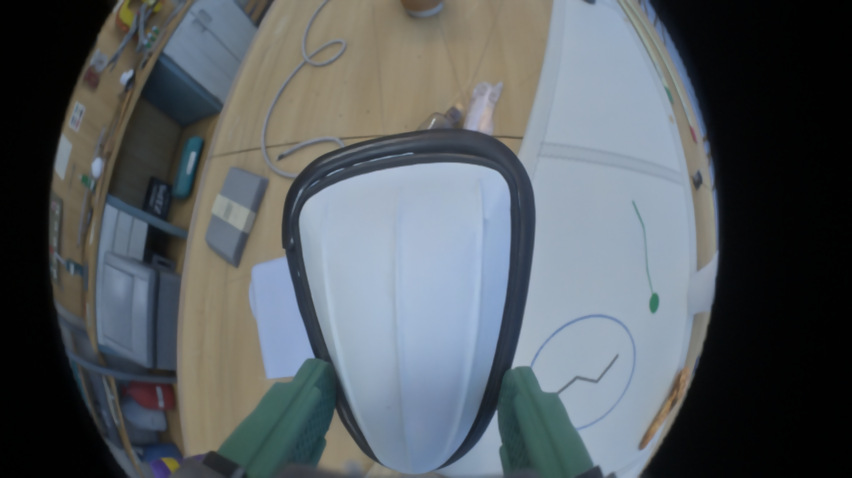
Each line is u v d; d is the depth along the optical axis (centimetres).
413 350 9.2
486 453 28.0
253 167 48.9
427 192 12.4
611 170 30.2
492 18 41.2
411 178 13.7
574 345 27.8
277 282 30.4
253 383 39.6
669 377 18.5
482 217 11.1
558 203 32.2
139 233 111.1
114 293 67.9
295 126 47.8
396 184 13.5
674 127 25.1
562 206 31.9
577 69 34.3
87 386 63.3
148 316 76.8
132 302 72.9
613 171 30.0
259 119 51.6
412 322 9.4
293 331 28.9
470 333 9.7
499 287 11.4
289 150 46.1
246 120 53.0
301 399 8.8
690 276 20.5
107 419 66.3
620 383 23.7
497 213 11.8
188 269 49.7
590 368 26.2
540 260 31.6
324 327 12.1
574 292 29.3
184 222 152.6
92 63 57.0
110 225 89.9
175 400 131.4
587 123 32.6
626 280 26.8
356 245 11.2
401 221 11.2
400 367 9.0
